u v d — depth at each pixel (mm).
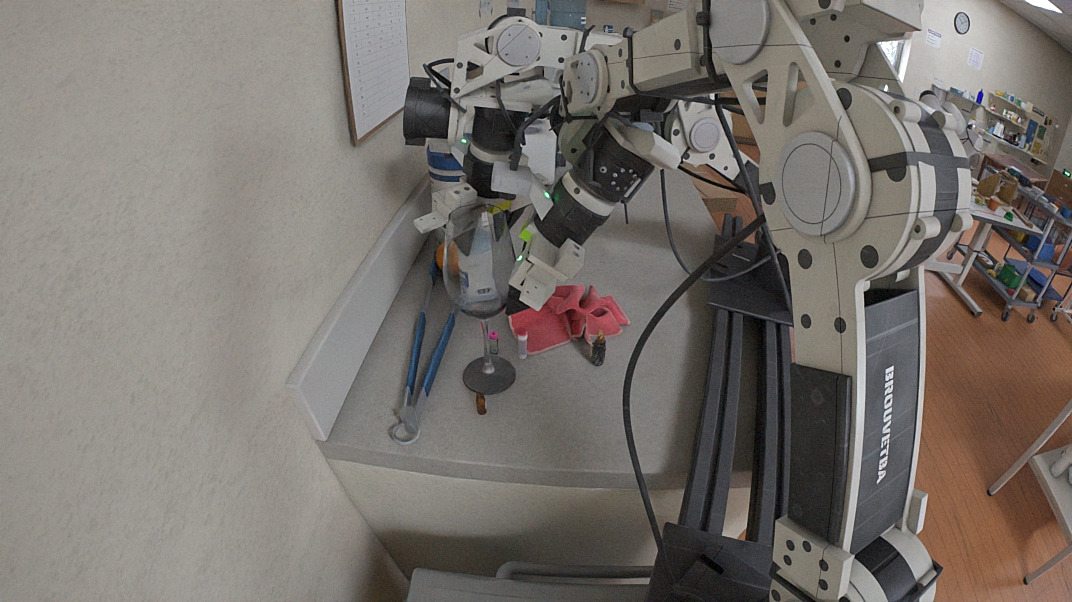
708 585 312
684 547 351
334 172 504
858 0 119
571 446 495
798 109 160
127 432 207
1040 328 2054
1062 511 757
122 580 171
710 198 3007
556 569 504
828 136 140
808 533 179
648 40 248
